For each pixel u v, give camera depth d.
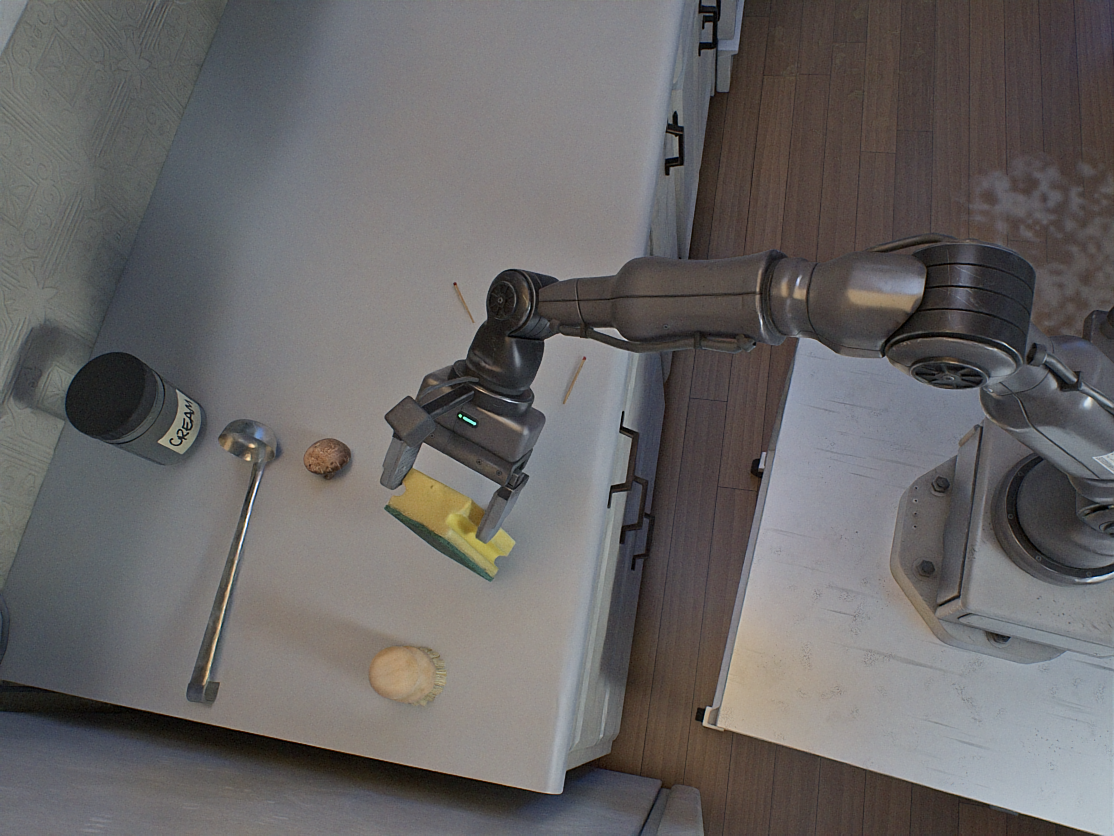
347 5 1.091
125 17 0.954
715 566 1.672
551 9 1.034
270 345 0.927
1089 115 1.891
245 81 1.072
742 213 1.939
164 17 1.016
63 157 0.891
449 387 0.625
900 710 0.880
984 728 0.862
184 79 1.066
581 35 1.013
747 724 0.899
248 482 0.873
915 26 2.048
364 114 1.022
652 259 0.531
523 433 0.616
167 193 1.027
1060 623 0.726
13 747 0.641
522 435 0.617
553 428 0.842
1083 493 0.592
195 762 0.738
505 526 0.814
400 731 0.762
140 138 1.001
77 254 0.926
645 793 1.183
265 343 0.929
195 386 0.924
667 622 1.649
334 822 0.586
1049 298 1.757
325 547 0.835
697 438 1.769
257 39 1.095
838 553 0.945
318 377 0.903
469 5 1.058
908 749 0.866
